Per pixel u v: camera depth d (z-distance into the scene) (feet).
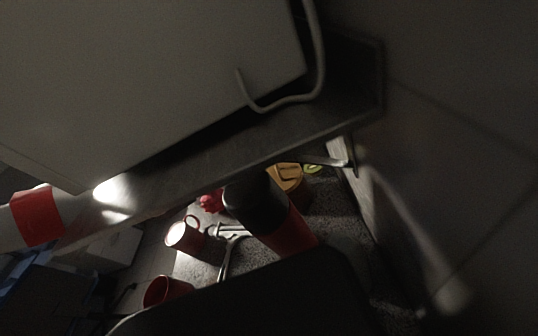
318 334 0.351
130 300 5.793
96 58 0.492
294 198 1.541
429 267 0.549
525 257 0.231
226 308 0.456
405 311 1.037
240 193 0.865
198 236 1.961
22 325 3.515
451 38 0.207
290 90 0.649
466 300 0.418
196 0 0.433
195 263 1.904
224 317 0.445
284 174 1.548
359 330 0.330
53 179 0.771
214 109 0.624
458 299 0.454
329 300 0.376
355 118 0.418
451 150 0.277
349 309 0.353
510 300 0.286
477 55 0.189
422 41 0.245
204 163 0.598
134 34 0.465
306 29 0.690
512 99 0.175
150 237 7.366
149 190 0.656
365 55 0.366
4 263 5.364
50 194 0.839
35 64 0.487
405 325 1.004
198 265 1.871
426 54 0.248
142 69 0.521
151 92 0.567
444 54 0.223
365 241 1.341
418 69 0.273
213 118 0.647
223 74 0.551
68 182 0.791
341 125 0.427
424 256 0.552
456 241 0.362
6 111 0.562
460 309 0.466
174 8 0.439
